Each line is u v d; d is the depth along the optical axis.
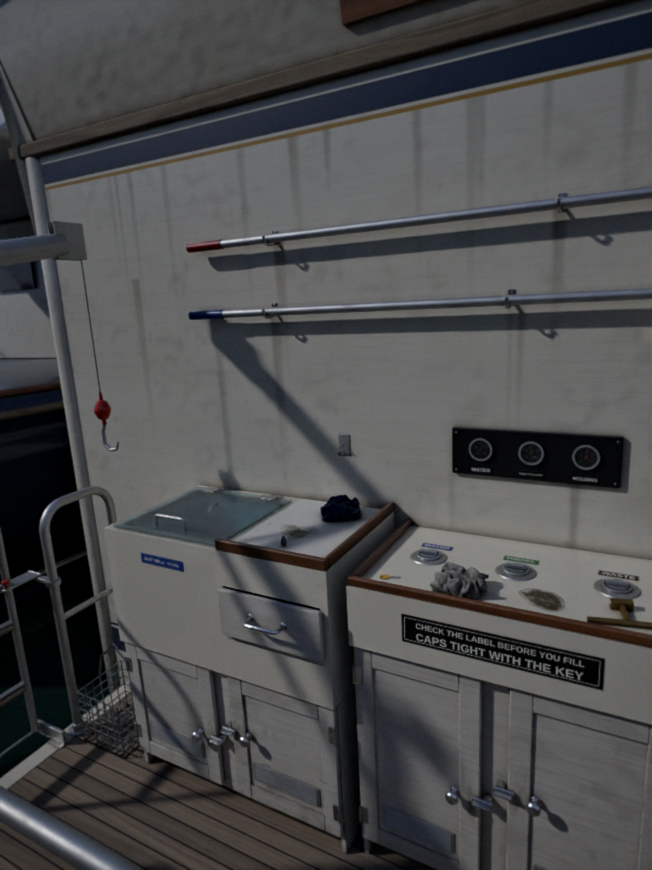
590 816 1.237
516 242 1.417
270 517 1.748
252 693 1.605
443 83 1.415
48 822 0.717
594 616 1.200
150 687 1.831
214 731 1.719
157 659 1.773
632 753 1.162
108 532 1.732
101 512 2.419
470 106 1.398
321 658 1.419
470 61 1.375
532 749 1.267
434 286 1.537
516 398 1.501
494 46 1.345
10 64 2.035
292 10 1.531
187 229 1.881
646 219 1.279
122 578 1.750
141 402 2.160
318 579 1.390
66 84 1.958
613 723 1.161
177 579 1.632
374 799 1.513
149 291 2.019
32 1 1.894
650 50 1.209
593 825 1.238
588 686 1.153
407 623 1.325
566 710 1.203
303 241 1.692
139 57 1.792
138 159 1.912
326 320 1.714
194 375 2.007
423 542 1.607
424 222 1.464
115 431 2.265
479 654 1.254
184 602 1.640
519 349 1.470
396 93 1.473
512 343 1.475
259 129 1.678
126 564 1.725
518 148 1.368
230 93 1.673
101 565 2.499
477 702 1.300
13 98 2.081
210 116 1.746
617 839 1.219
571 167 1.325
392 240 1.564
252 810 1.750
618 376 1.376
